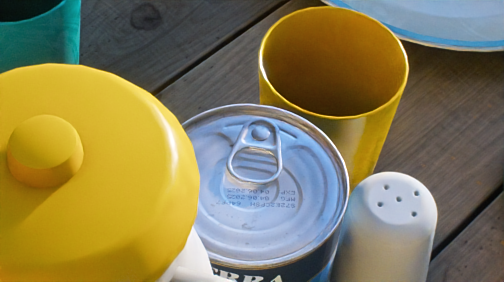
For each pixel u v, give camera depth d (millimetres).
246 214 491
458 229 631
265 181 500
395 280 547
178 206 341
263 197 497
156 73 683
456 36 693
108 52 691
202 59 697
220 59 692
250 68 689
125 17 710
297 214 492
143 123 353
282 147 514
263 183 499
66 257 322
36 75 363
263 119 522
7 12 652
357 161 576
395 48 575
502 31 700
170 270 356
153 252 332
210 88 678
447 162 653
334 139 553
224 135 516
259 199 497
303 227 488
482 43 686
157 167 343
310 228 488
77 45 625
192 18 712
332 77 620
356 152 568
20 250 322
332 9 584
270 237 484
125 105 357
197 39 702
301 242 483
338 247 558
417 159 653
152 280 336
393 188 540
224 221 488
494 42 688
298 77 617
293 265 480
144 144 348
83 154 342
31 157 331
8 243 323
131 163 343
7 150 335
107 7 715
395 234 526
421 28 696
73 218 329
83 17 708
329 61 612
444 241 623
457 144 662
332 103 634
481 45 684
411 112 675
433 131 667
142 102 359
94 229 328
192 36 703
